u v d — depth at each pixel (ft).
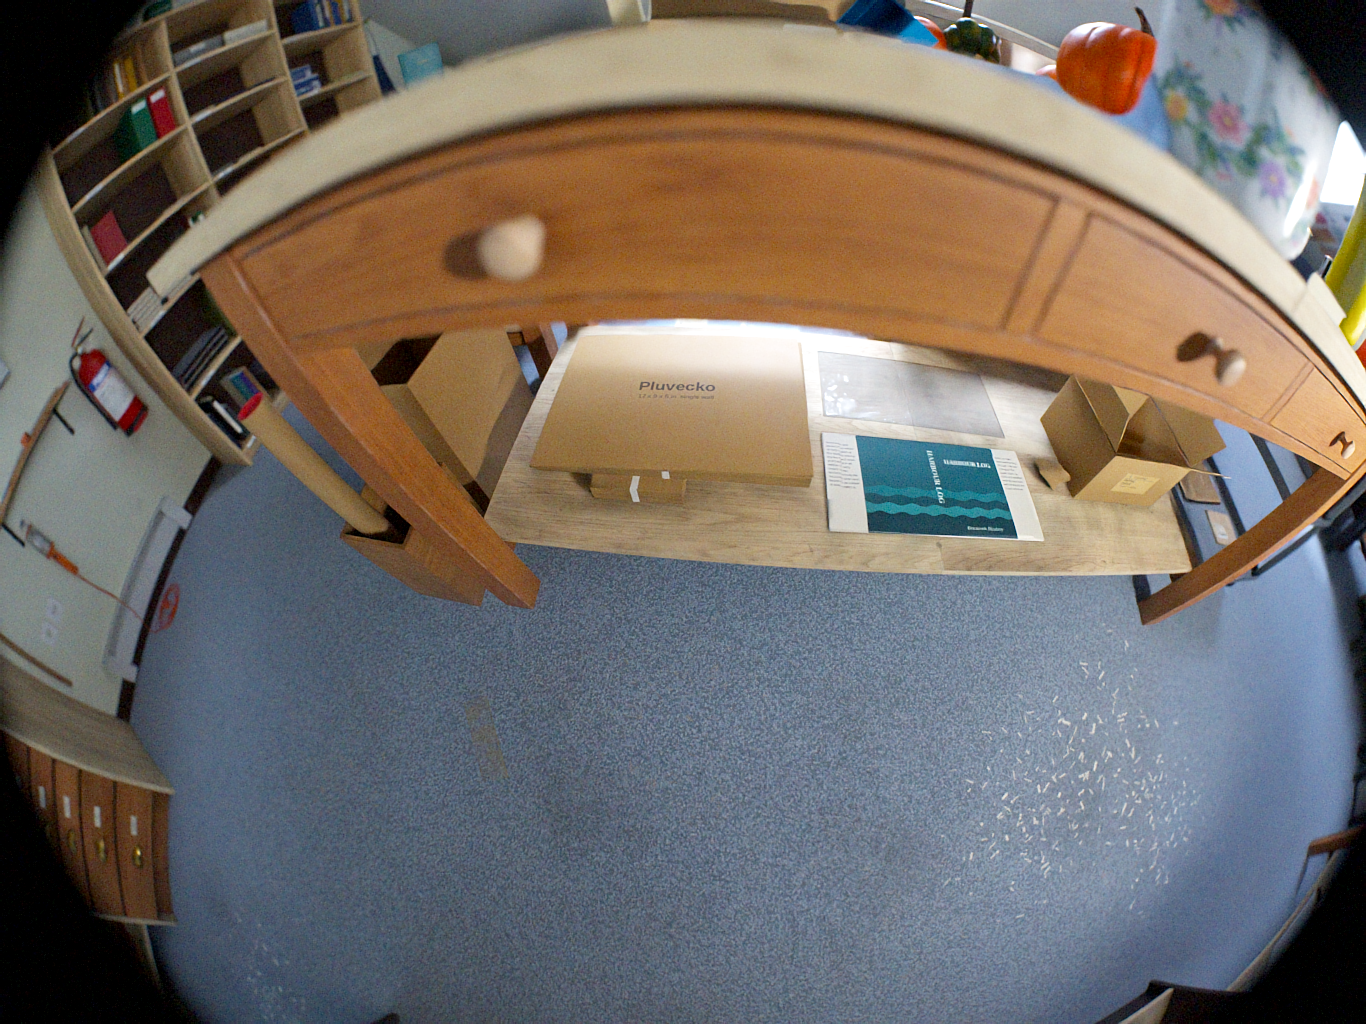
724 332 3.405
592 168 0.573
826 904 1.752
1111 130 0.264
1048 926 1.315
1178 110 0.263
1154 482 2.094
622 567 3.059
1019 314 0.685
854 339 3.342
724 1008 1.350
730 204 0.618
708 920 1.737
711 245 0.687
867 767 2.230
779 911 1.751
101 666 1.432
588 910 1.761
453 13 4.189
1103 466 2.097
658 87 0.371
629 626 2.814
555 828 2.062
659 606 2.890
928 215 0.572
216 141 2.077
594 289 0.784
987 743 2.210
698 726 2.439
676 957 1.587
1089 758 1.986
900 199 0.560
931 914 1.606
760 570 3.016
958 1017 1.038
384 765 2.182
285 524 3.326
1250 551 1.395
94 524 1.655
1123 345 0.658
